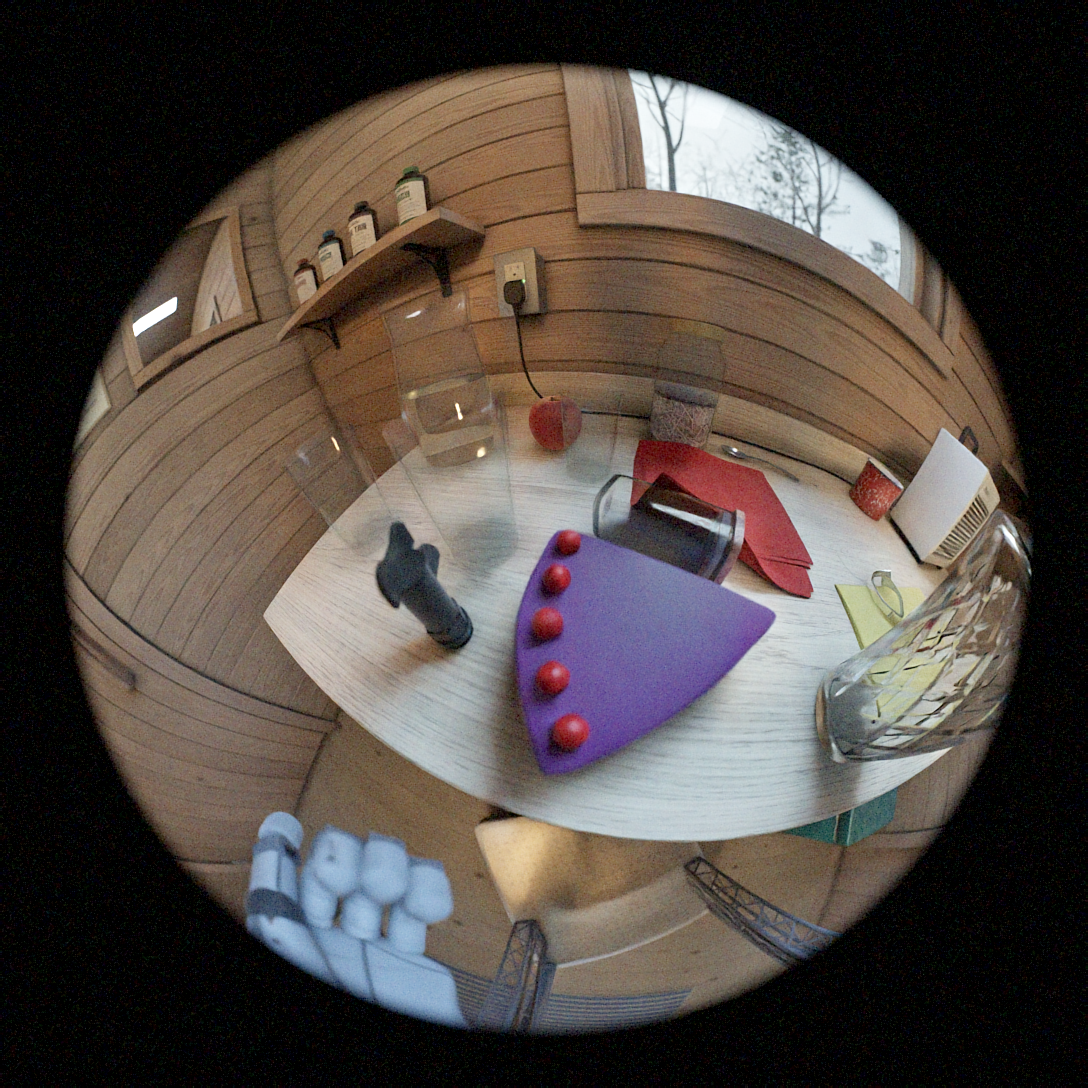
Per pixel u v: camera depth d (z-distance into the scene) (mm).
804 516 206
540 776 95
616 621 101
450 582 181
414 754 100
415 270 257
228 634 333
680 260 181
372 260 171
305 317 243
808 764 64
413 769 639
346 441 684
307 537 626
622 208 132
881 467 174
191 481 202
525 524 218
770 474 266
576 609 106
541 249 220
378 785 569
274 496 477
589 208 143
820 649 110
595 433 340
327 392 527
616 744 69
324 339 379
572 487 250
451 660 141
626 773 92
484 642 149
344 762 603
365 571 194
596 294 267
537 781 93
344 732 695
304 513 600
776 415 286
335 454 670
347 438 671
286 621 156
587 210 146
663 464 268
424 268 255
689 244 154
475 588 177
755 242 100
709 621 96
